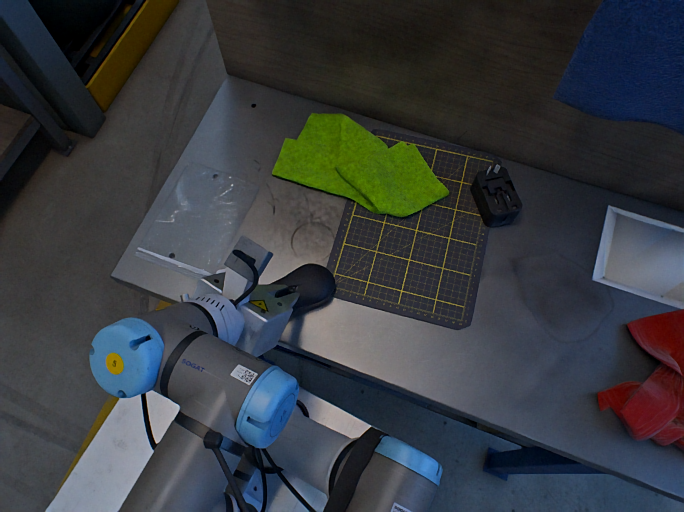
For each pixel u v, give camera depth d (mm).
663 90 515
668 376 680
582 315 740
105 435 837
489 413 692
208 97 2020
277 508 792
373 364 719
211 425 396
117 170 1902
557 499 1466
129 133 1963
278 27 768
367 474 517
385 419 1554
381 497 498
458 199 810
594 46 501
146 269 779
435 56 706
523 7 596
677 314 712
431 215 801
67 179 1891
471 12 626
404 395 1278
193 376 414
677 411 641
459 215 800
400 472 504
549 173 828
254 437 399
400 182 814
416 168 825
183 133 1958
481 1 609
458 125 810
